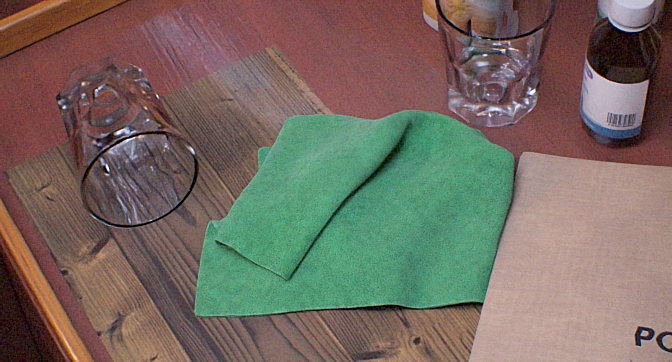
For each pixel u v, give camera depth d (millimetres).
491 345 868
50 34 1084
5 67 1068
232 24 1086
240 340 900
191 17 1093
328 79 1045
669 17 1073
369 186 950
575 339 860
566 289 888
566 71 1041
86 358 863
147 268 939
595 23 1066
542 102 1022
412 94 1032
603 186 957
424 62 1052
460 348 890
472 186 948
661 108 1014
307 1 1099
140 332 907
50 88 1052
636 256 900
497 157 952
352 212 933
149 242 953
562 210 945
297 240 919
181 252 947
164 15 1096
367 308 912
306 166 953
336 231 923
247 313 911
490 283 905
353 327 903
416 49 1061
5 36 1060
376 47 1064
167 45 1075
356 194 943
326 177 939
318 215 923
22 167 1000
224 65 1059
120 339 904
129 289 929
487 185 949
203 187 982
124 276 936
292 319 909
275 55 1060
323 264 917
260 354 893
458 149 961
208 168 992
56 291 933
